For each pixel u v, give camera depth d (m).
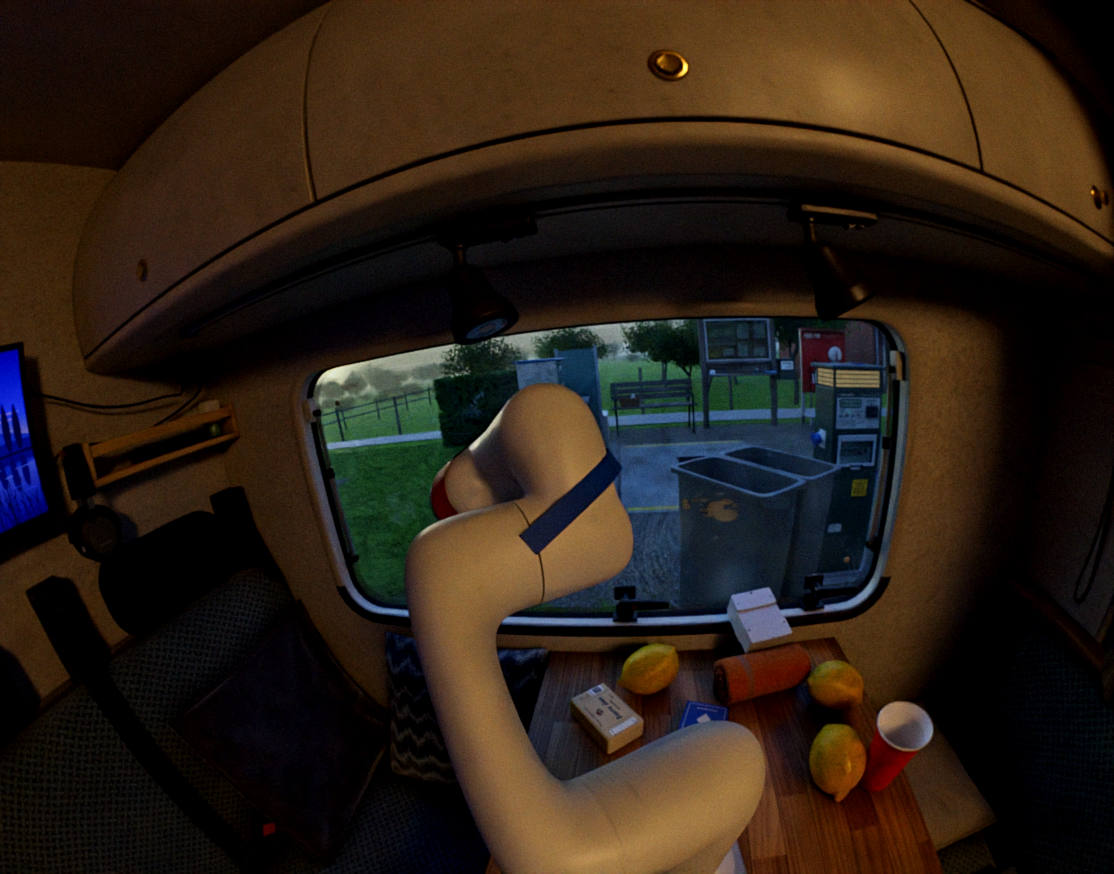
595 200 0.297
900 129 0.145
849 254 0.408
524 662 0.680
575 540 0.277
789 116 0.177
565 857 0.144
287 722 0.632
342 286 0.487
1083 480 0.242
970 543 0.462
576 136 0.227
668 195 0.281
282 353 0.667
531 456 0.294
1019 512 0.406
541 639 0.726
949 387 0.411
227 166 0.270
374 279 0.490
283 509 0.780
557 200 0.304
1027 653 0.304
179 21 0.165
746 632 0.554
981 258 0.258
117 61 0.162
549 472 0.288
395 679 0.727
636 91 0.199
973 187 0.138
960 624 0.504
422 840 0.582
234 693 0.565
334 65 0.219
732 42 0.157
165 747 0.438
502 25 0.187
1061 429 0.295
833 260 0.253
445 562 0.250
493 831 0.159
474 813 0.174
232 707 0.547
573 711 0.554
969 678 0.452
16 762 0.180
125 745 0.369
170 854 0.344
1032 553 0.381
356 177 0.266
